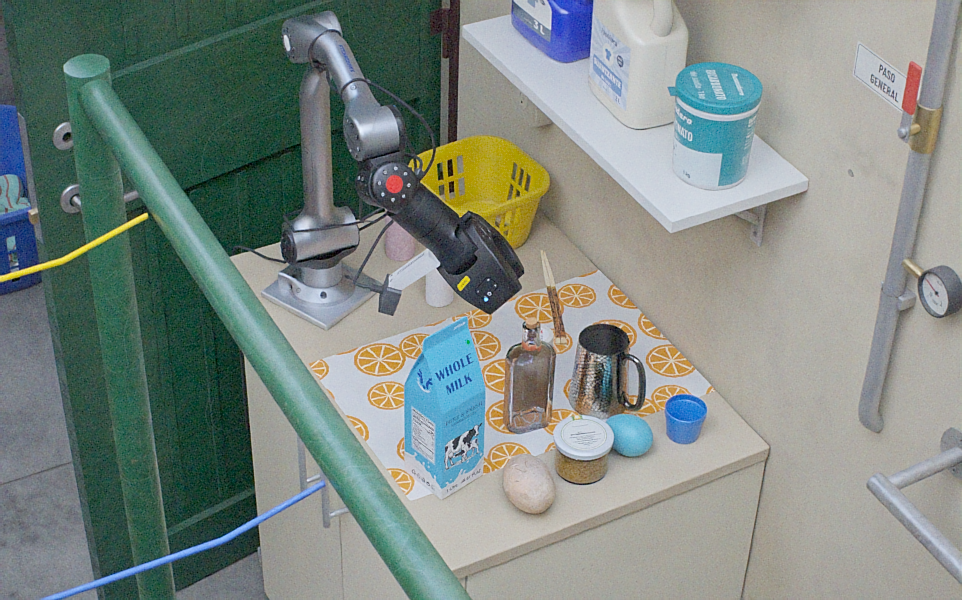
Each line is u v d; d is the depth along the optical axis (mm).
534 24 2484
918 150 1986
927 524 2012
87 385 3010
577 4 2434
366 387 2617
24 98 2622
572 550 2445
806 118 2232
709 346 2623
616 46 2299
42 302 4179
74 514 3616
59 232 2800
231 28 2839
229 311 1243
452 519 2404
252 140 2973
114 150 1417
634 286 2784
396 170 2364
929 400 2162
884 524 2330
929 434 2181
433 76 3177
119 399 1705
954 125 1967
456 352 2333
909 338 2164
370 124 2346
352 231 2714
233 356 3236
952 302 2018
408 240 2848
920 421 2191
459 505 2426
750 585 2715
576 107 2385
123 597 3348
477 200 3000
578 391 2563
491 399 2602
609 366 2518
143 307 3027
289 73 2950
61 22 2595
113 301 1629
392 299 2449
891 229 2135
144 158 1387
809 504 2491
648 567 2563
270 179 3070
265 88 2932
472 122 3158
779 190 2245
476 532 2385
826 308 2314
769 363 2483
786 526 2567
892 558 2333
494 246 2438
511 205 2802
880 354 2176
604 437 2446
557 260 2880
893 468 2275
